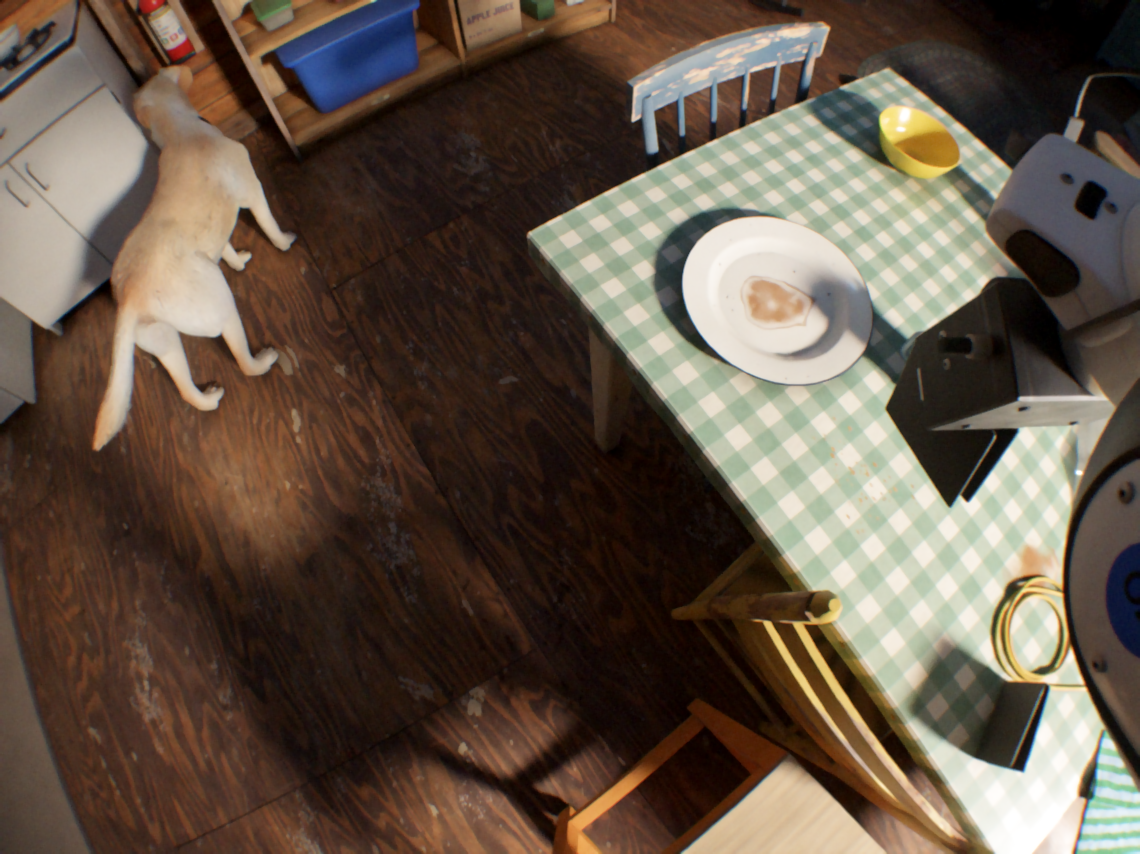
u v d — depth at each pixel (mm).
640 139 1834
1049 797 444
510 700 1207
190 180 1199
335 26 1606
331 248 1711
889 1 2280
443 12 1763
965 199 770
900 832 1021
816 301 695
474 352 1541
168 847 1040
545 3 1940
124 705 1188
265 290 1665
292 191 1829
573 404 1472
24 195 1195
